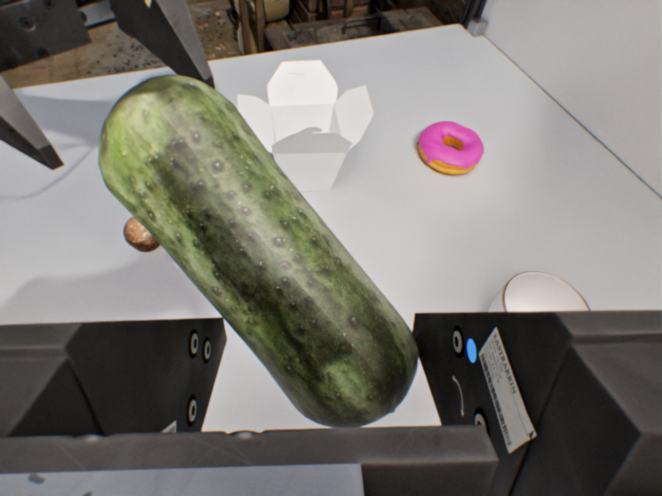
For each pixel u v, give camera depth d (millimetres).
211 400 421
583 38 678
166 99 119
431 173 630
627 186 640
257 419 414
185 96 120
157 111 117
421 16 1680
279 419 415
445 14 1721
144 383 81
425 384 445
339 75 762
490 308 455
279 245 121
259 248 121
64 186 570
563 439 60
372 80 760
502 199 608
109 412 67
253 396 426
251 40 1997
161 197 122
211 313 476
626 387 51
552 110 741
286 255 121
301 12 2064
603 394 51
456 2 1649
